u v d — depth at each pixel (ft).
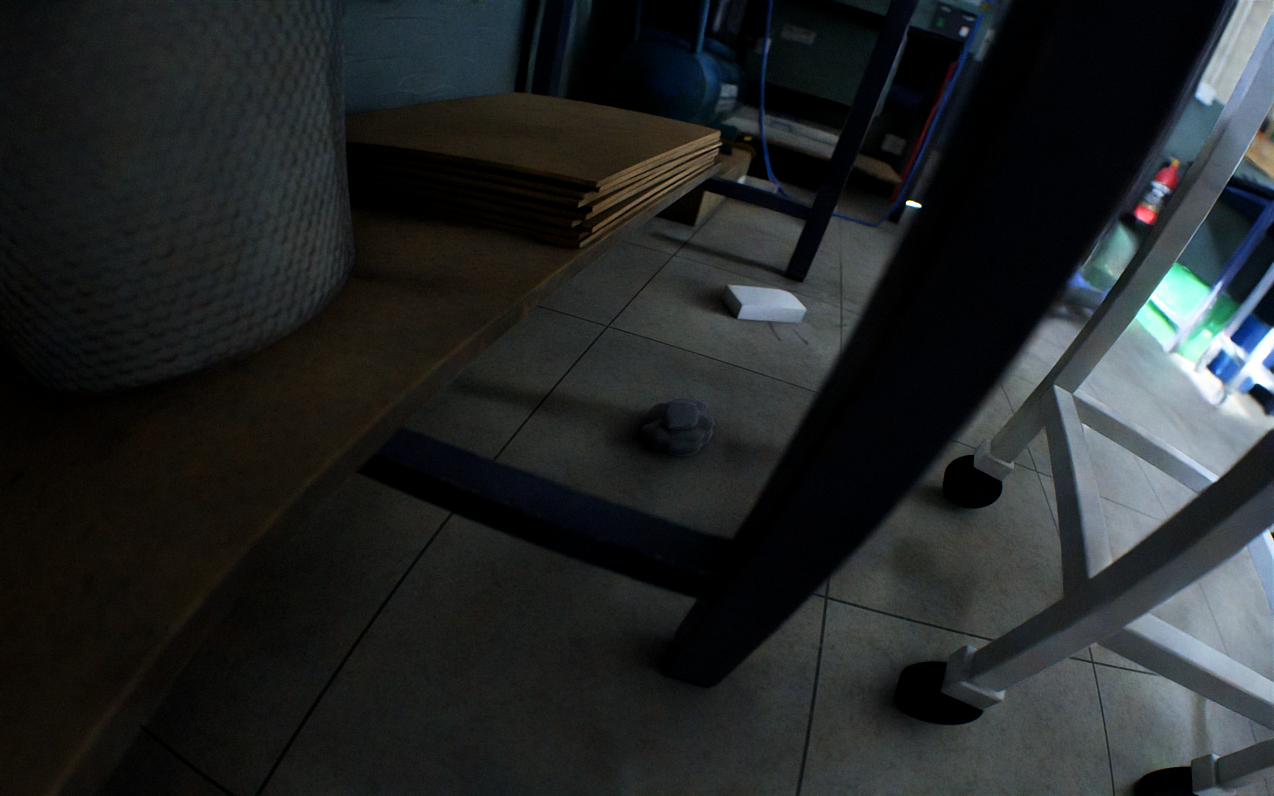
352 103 1.617
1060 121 0.269
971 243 0.353
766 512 0.667
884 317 0.439
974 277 0.371
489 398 1.726
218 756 0.695
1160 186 5.152
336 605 1.051
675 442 1.667
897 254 0.464
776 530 0.646
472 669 1.038
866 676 1.233
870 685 1.213
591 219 1.348
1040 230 0.328
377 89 1.697
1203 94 4.199
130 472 0.506
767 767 1.004
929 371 0.441
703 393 2.018
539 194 1.216
